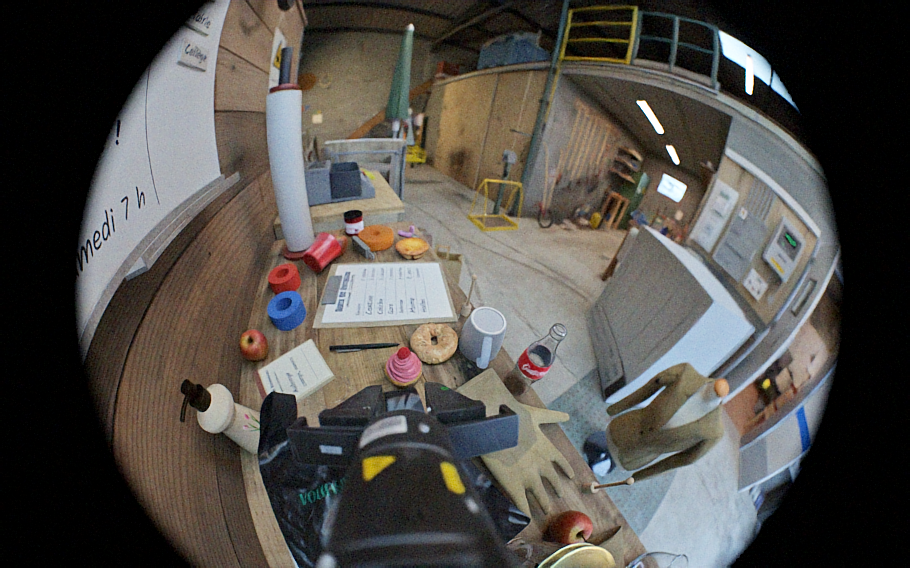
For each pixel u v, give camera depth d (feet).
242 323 1.088
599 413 3.812
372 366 1.193
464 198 12.810
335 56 11.463
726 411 3.437
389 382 1.141
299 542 0.366
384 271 1.838
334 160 3.900
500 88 9.608
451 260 6.071
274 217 2.021
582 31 8.453
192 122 0.278
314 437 0.309
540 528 0.620
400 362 1.032
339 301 1.490
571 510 0.621
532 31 10.771
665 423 1.764
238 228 1.130
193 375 0.467
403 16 9.360
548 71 6.680
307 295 1.489
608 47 9.239
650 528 1.561
